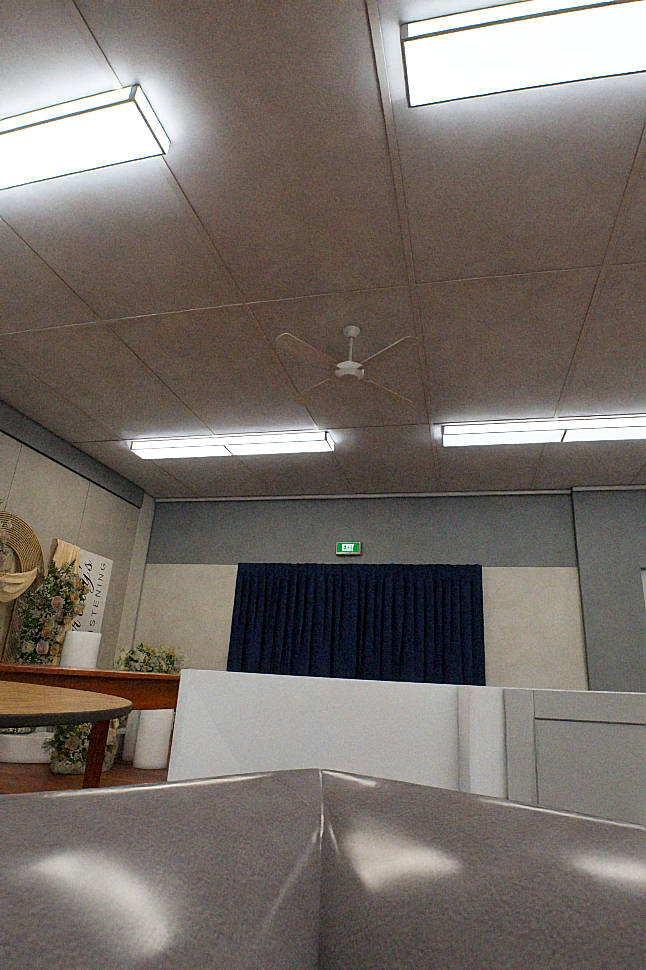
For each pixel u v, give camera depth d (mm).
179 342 4372
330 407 5291
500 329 3974
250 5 2076
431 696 1022
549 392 4777
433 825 400
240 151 2710
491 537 7095
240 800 433
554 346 4128
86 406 5556
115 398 5355
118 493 7459
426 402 5069
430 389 4856
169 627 7702
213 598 7701
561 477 6670
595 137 2513
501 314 3812
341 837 430
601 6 1915
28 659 4454
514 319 3854
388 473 6880
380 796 459
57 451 6319
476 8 2039
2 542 4345
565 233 3083
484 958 293
